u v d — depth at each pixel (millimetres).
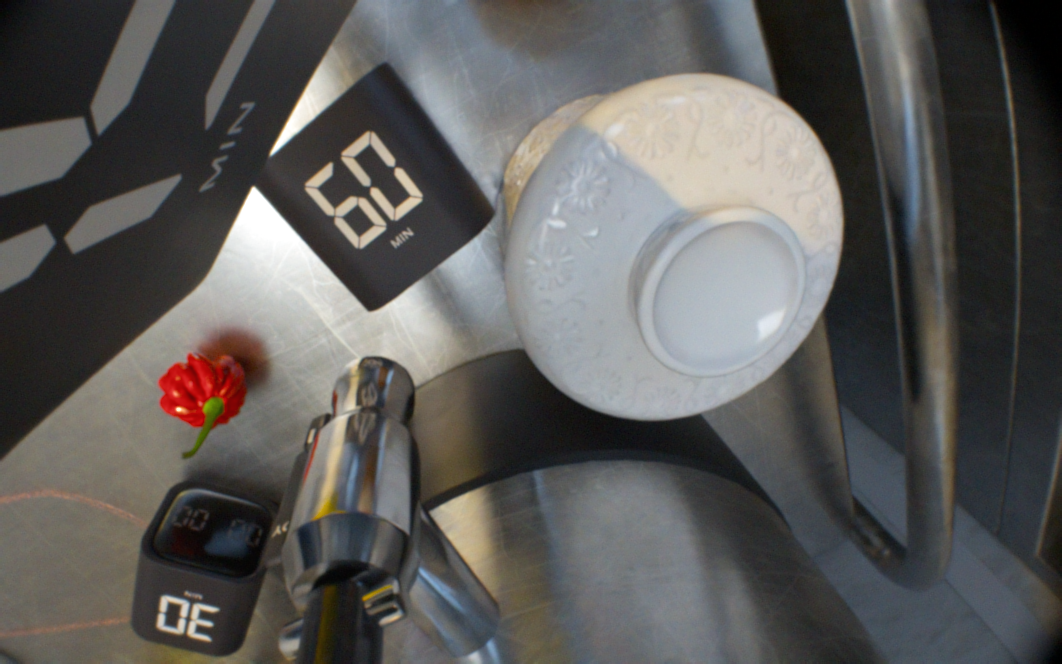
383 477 109
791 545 182
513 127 224
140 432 266
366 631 85
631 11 208
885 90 163
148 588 238
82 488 277
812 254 167
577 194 150
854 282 438
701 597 139
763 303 154
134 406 259
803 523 361
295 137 162
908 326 211
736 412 308
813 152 153
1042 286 252
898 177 178
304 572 92
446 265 248
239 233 229
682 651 125
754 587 146
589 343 171
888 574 332
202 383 226
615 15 208
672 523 165
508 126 224
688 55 218
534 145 199
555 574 149
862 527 365
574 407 219
